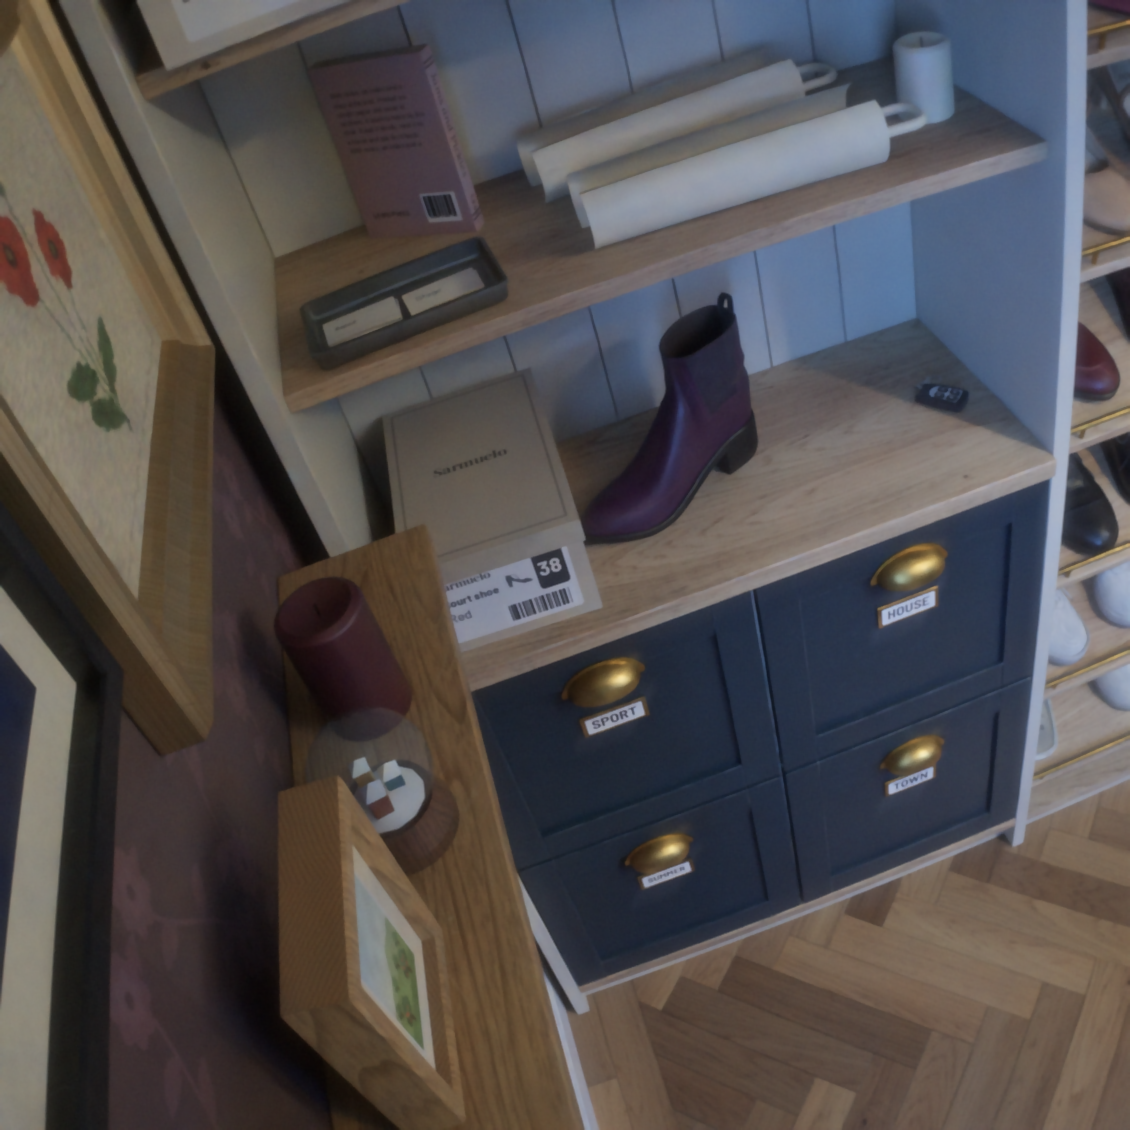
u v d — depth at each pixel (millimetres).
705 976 1803
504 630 1234
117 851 483
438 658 859
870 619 1349
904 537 1259
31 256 588
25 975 352
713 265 1362
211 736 667
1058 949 1671
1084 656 1589
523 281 1031
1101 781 1763
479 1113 596
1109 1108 1474
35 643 451
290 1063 590
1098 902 1706
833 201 1004
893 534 1237
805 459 1332
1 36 607
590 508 1294
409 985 611
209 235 888
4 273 541
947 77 1049
